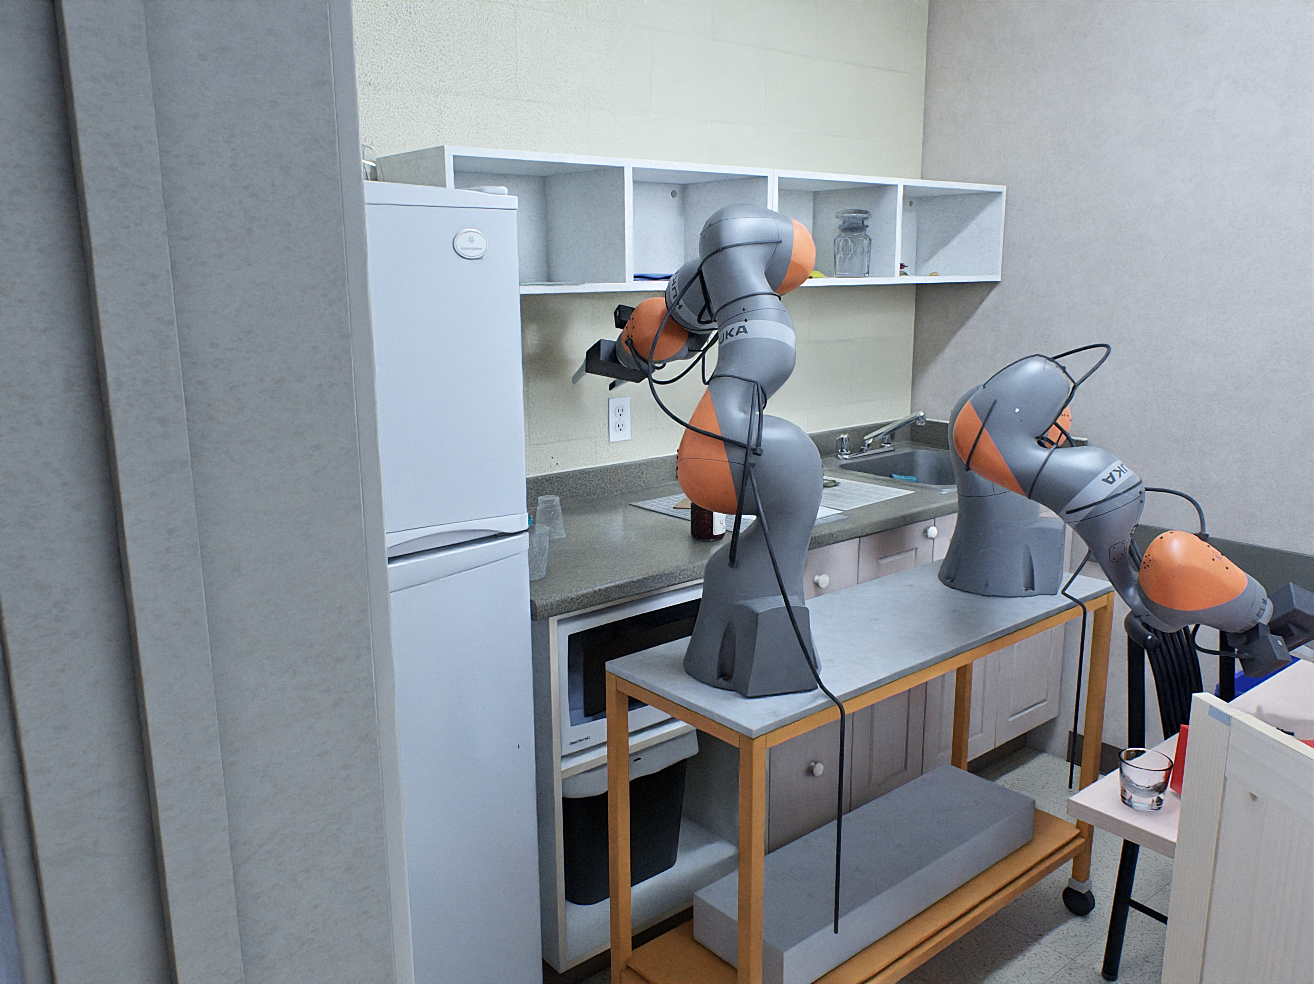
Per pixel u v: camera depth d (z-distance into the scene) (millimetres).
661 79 2639
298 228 453
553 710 1959
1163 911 2481
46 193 391
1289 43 2505
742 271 1803
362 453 494
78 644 423
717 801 2521
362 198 475
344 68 460
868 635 1994
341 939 522
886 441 3270
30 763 419
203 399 439
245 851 483
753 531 1758
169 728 440
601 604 1993
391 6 2171
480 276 1648
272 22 433
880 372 3375
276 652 477
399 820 539
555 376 2577
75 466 412
